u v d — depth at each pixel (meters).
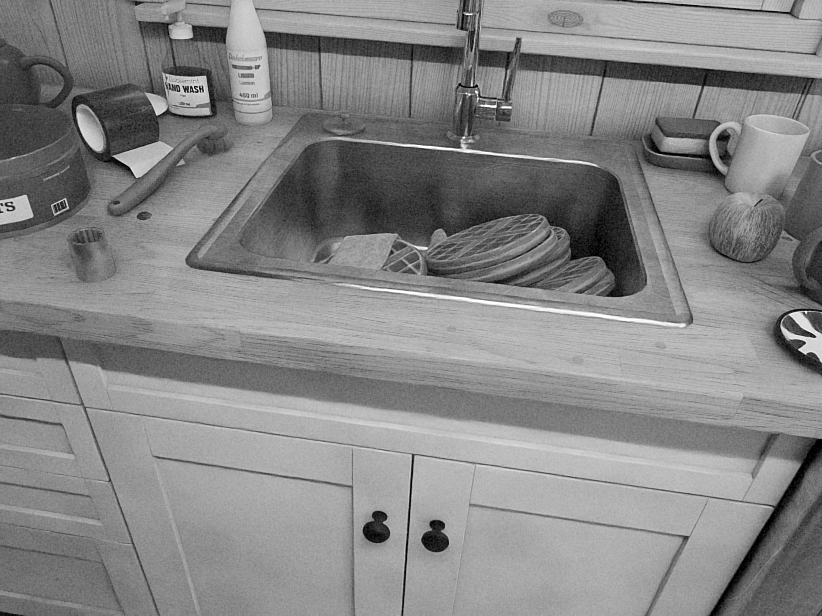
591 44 0.935
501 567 0.851
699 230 0.807
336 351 0.606
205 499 0.859
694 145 0.934
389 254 0.908
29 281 0.656
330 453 0.755
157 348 0.638
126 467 0.830
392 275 0.690
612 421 0.671
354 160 1.008
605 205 0.957
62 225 0.749
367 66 1.043
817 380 0.586
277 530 0.877
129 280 0.665
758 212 0.709
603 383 0.581
